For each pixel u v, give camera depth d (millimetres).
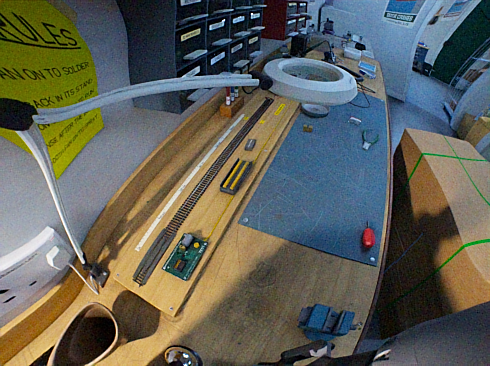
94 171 476
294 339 433
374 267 546
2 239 288
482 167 903
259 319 464
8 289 298
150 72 441
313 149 810
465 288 564
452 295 610
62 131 323
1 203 273
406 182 1041
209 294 495
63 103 301
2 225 282
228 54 586
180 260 511
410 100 3141
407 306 920
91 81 345
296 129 878
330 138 855
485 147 1274
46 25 262
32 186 295
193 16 362
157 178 705
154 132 661
